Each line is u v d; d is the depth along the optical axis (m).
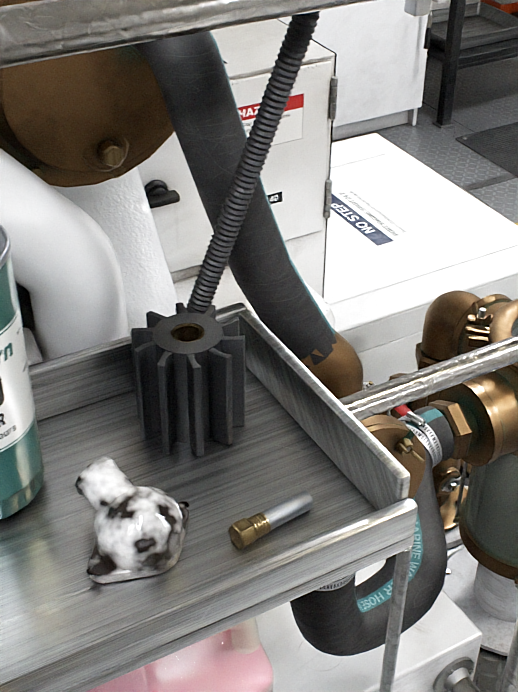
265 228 0.873
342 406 0.771
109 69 0.829
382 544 0.718
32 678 0.608
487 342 1.467
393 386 0.901
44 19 0.565
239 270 0.898
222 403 0.785
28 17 0.562
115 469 0.716
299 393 0.810
